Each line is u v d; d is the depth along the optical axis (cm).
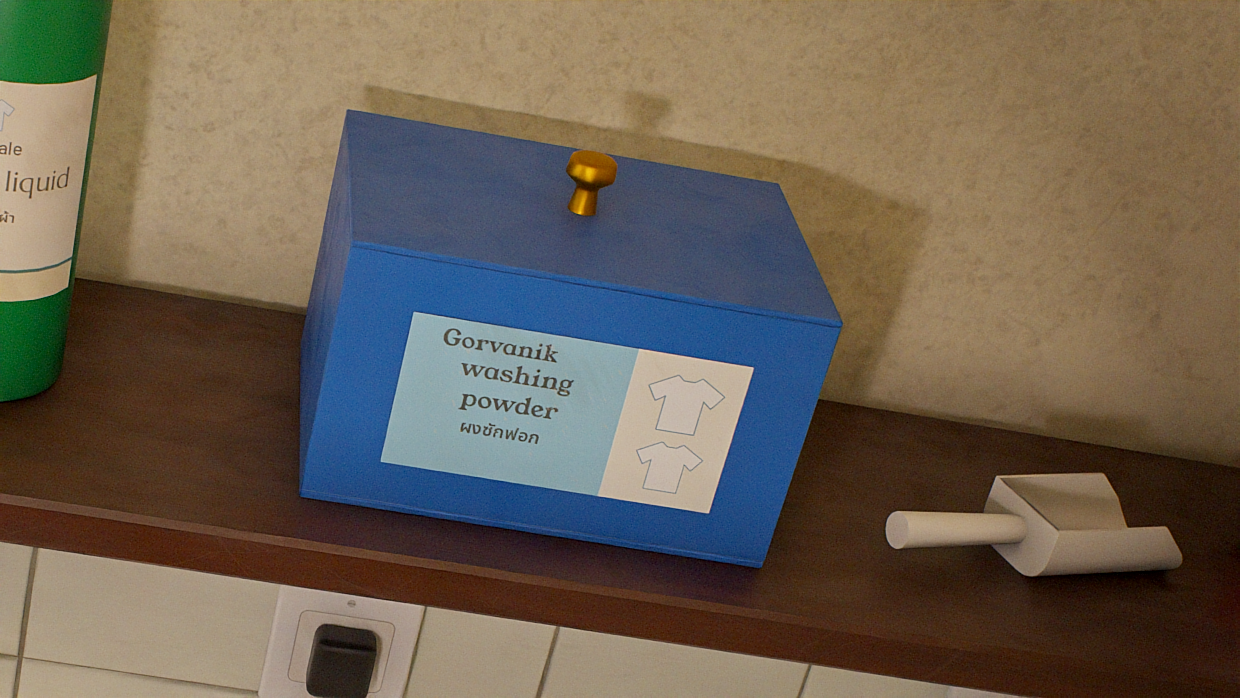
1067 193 119.4
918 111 117.0
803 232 120.4
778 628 103.3
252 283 121.6
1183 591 112.3
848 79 116.1
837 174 118.7
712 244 104.9
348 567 101.4
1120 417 126.2
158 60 115.2
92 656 133.2
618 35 114.8
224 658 133.3
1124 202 119.6
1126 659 105.4
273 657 131.4
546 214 104.3
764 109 116.8
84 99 100.4
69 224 103.6
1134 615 109.2
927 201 119.5
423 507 104.5
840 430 120.8
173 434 107.1
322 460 103.2
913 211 119.8
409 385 101.2
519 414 102.0
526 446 102.8
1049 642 105.4
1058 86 116.3
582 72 115.7
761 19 114.4
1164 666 105.5
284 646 131.1
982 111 117.0
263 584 130.7
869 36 114.9
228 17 114.1
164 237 120.2
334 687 129.6
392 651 131.3
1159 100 116.8
